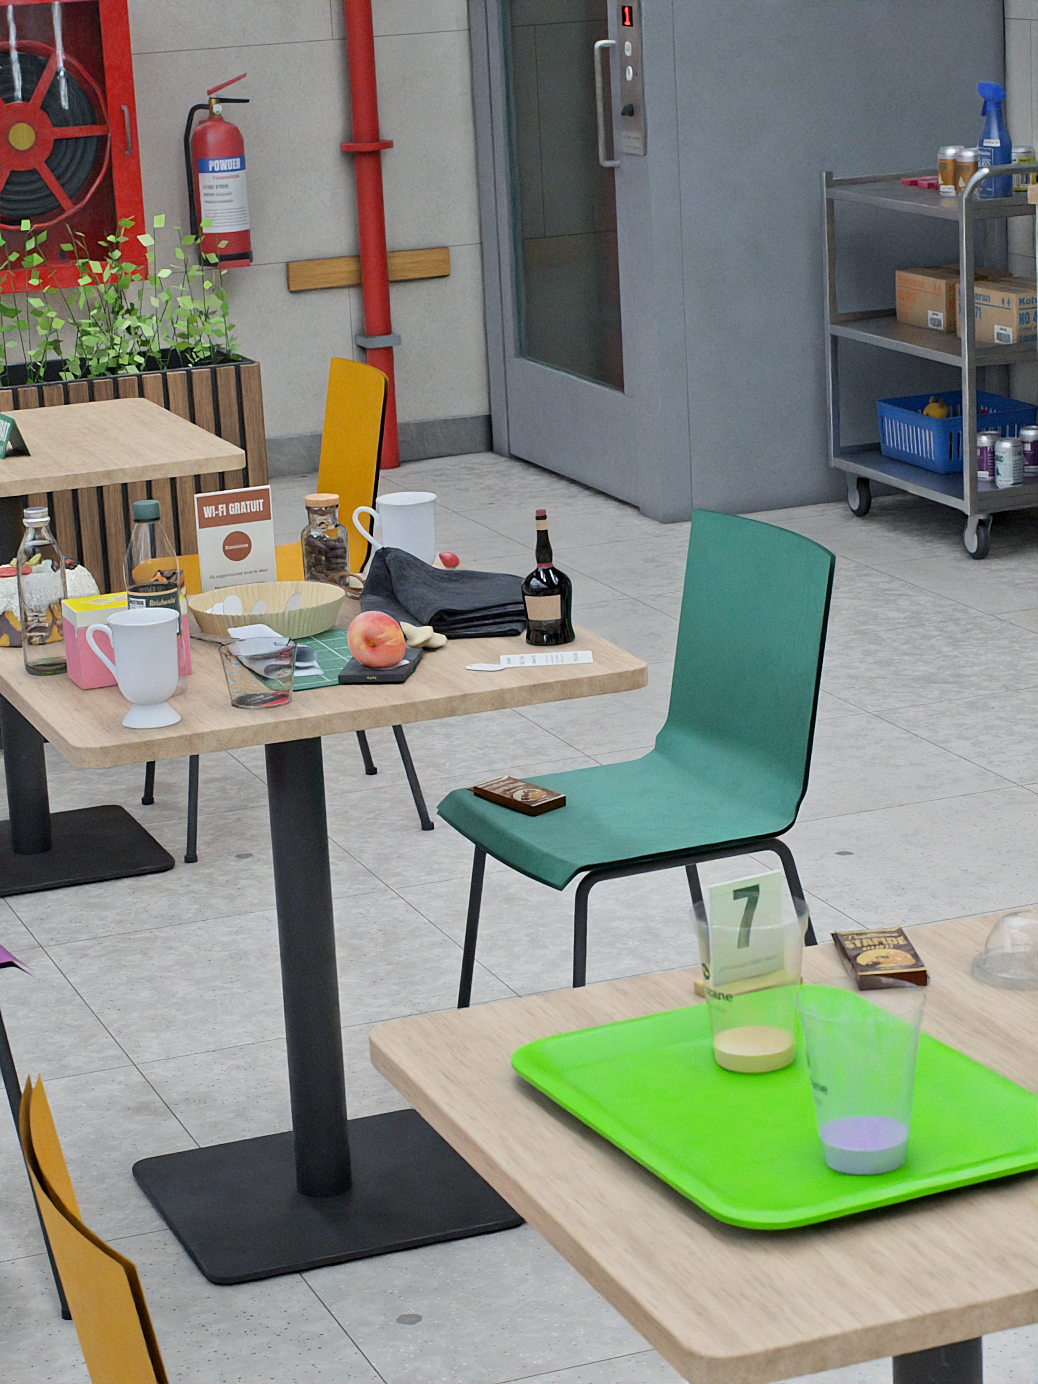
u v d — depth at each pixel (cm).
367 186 910.8
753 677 436.0
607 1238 228.9
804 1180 236.0
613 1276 222.9
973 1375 256.1
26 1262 411.0
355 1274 402.4
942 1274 220.4
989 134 756.5
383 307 919.7
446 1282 398.8
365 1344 383.3
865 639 705.0
